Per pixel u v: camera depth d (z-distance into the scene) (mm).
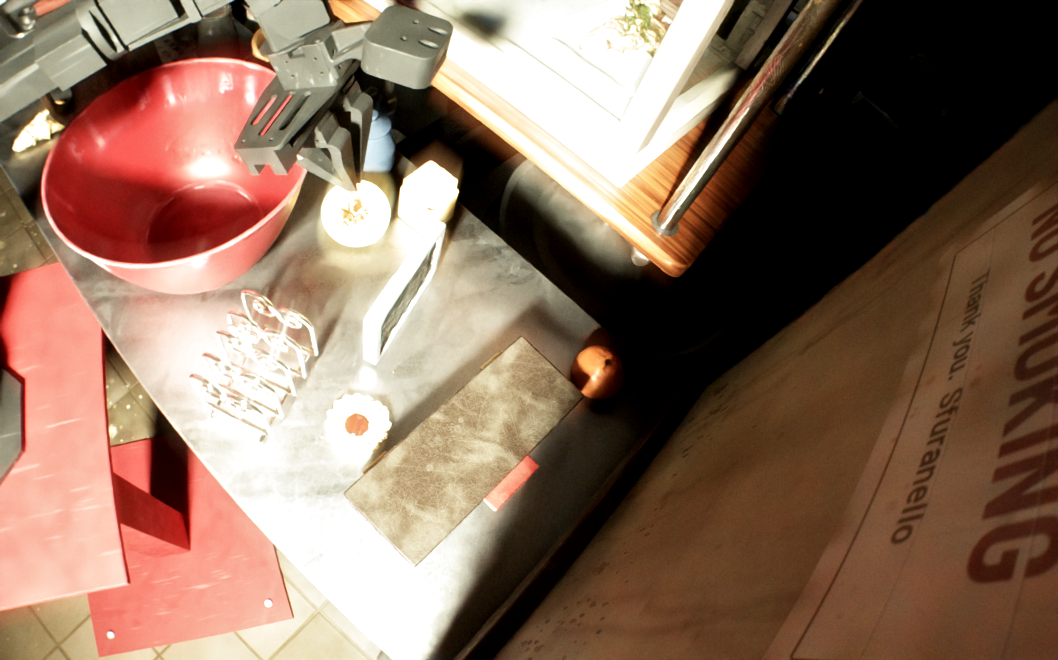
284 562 1314
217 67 538
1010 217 205
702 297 1015
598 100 547
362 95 402
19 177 559
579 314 690
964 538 115
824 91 1603
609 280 957
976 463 131
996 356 154
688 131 613
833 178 1837
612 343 685
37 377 539
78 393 550
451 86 557
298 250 628
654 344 951
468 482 500
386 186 697
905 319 257
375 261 648
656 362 1029
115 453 1275
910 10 1616
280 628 1241
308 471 531
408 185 635
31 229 1448
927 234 309
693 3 375
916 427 174
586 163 550
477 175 1169
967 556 110
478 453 514
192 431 513
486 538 551
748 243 2222
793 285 2195
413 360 610
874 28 1750
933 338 206
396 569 515
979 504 118
